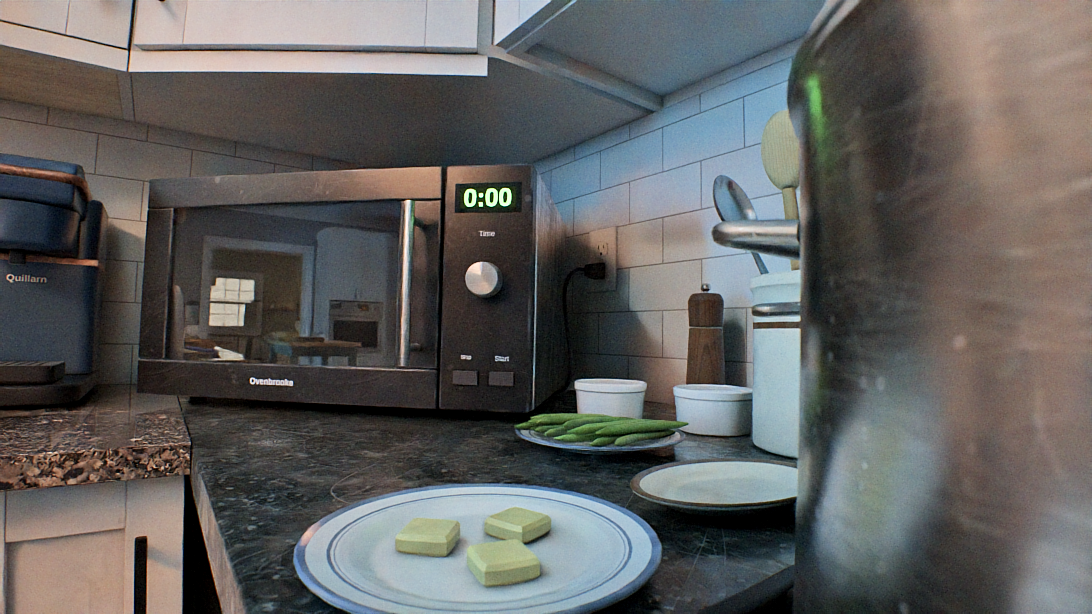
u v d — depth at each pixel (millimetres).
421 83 809
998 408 72
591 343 997
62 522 448
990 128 74
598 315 986
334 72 714
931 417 83
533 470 418
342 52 715
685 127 842
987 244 74
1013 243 71
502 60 737
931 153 84
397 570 221
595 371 984
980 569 72
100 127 930
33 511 436
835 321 112
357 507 278
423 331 651
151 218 723
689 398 585
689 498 330
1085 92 62
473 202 651
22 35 636
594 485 378
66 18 662
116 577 475
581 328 1022
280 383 677
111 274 935
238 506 312
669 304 852
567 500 302
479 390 636
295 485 360
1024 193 69
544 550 246
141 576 449
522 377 629
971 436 75
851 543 101
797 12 635
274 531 275
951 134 81
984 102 75
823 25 114
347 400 661
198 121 959
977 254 76
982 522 73
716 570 239
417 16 708
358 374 661
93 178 922
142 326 714
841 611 103
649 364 880
